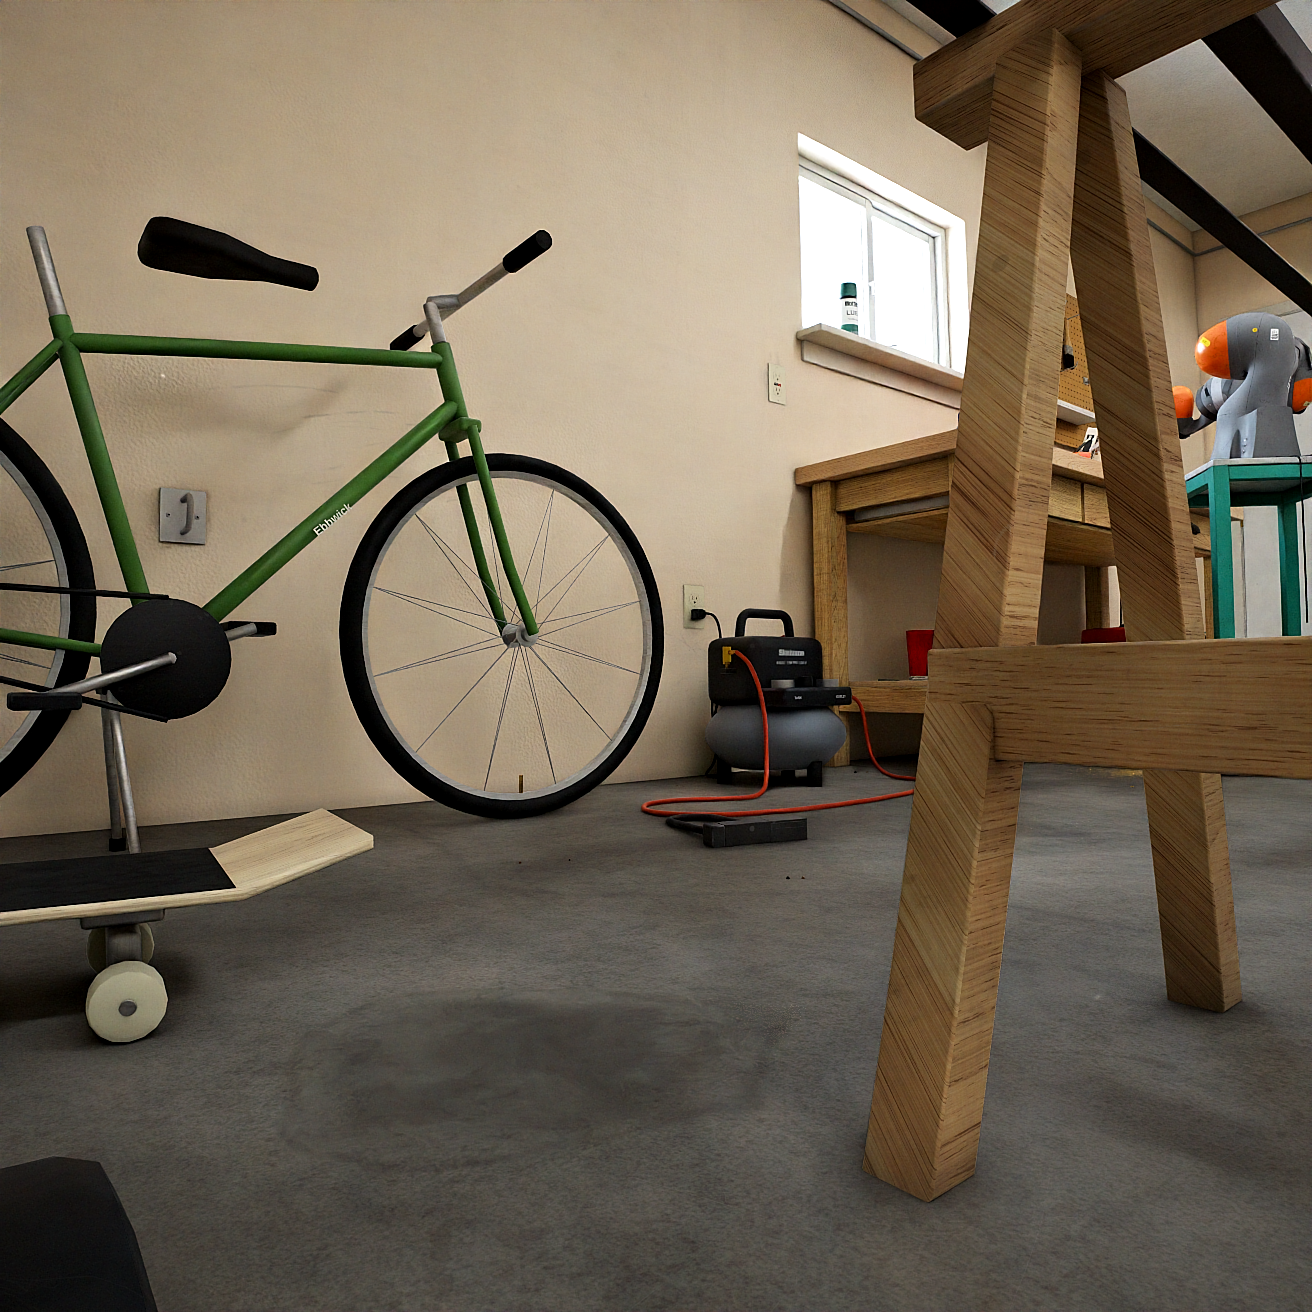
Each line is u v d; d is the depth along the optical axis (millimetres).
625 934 930
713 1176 469
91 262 1592
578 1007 721
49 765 1535
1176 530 640
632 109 2379
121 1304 119
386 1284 380
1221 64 3370
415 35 1997
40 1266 122
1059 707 454
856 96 2974
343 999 738
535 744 2141
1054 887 1103
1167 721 412
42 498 1248
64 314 1269
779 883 1154
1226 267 4602
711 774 2468
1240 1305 352
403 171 1974
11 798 1497
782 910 1019
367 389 1912
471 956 857
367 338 1915
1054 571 3656
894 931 927
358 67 1913
